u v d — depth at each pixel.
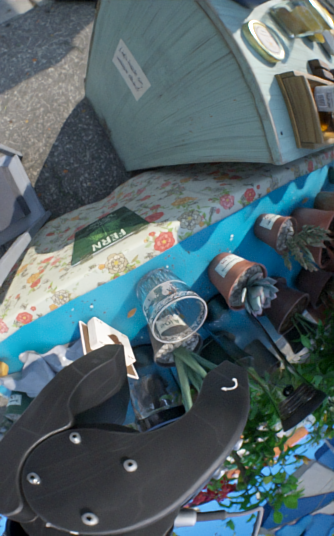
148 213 0.361
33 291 0.317
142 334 0.378
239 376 0.082
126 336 0.367
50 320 0.309
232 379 0.080
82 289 0.298
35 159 0.744
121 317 0.342
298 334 0.475
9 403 0.338
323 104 0.079
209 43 0.100
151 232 0.291
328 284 0.363
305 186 0.303
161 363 0.321
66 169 0.808
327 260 0.290
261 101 0.118
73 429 0.056
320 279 0.366
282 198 0.304
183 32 0.105
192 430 0.052
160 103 0.291
